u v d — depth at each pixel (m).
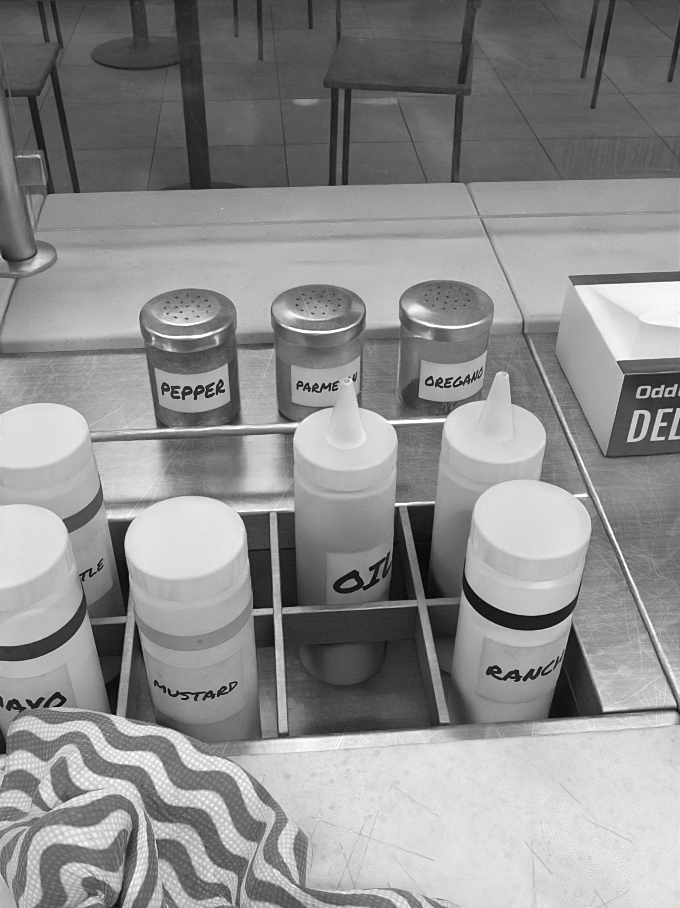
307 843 0.442
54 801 0.457
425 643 0.591
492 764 0.508
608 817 0.486
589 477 0.711
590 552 0.651
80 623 0.521
